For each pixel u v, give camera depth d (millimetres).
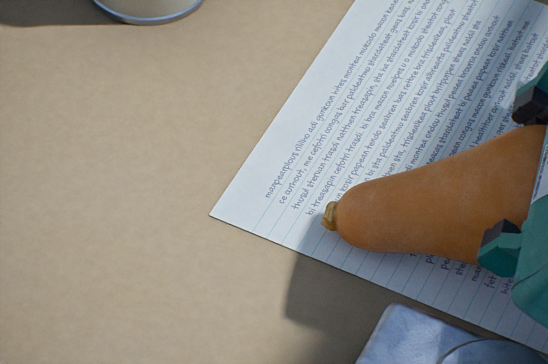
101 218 704
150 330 666
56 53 770
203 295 679
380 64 775
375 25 793
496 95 765
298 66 773
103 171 722
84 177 720
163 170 725
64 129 738
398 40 787
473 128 750
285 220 708
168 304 675
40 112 744
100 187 716
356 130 745
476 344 603
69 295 676
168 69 767
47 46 773
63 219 703
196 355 659
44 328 664
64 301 674
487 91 766
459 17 800
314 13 798
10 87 754
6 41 774
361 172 728
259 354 661
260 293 681
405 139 743
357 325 673
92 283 681
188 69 768
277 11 797
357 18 796
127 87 758
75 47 774
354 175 727
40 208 706
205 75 765
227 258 693
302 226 706
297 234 703
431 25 795
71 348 658
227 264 691
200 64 770
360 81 767
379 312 678
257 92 760
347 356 662
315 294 682
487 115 756
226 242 699
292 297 681
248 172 725
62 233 698
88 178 719
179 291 680
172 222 705
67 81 758
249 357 660
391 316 635
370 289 686
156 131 740
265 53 777
